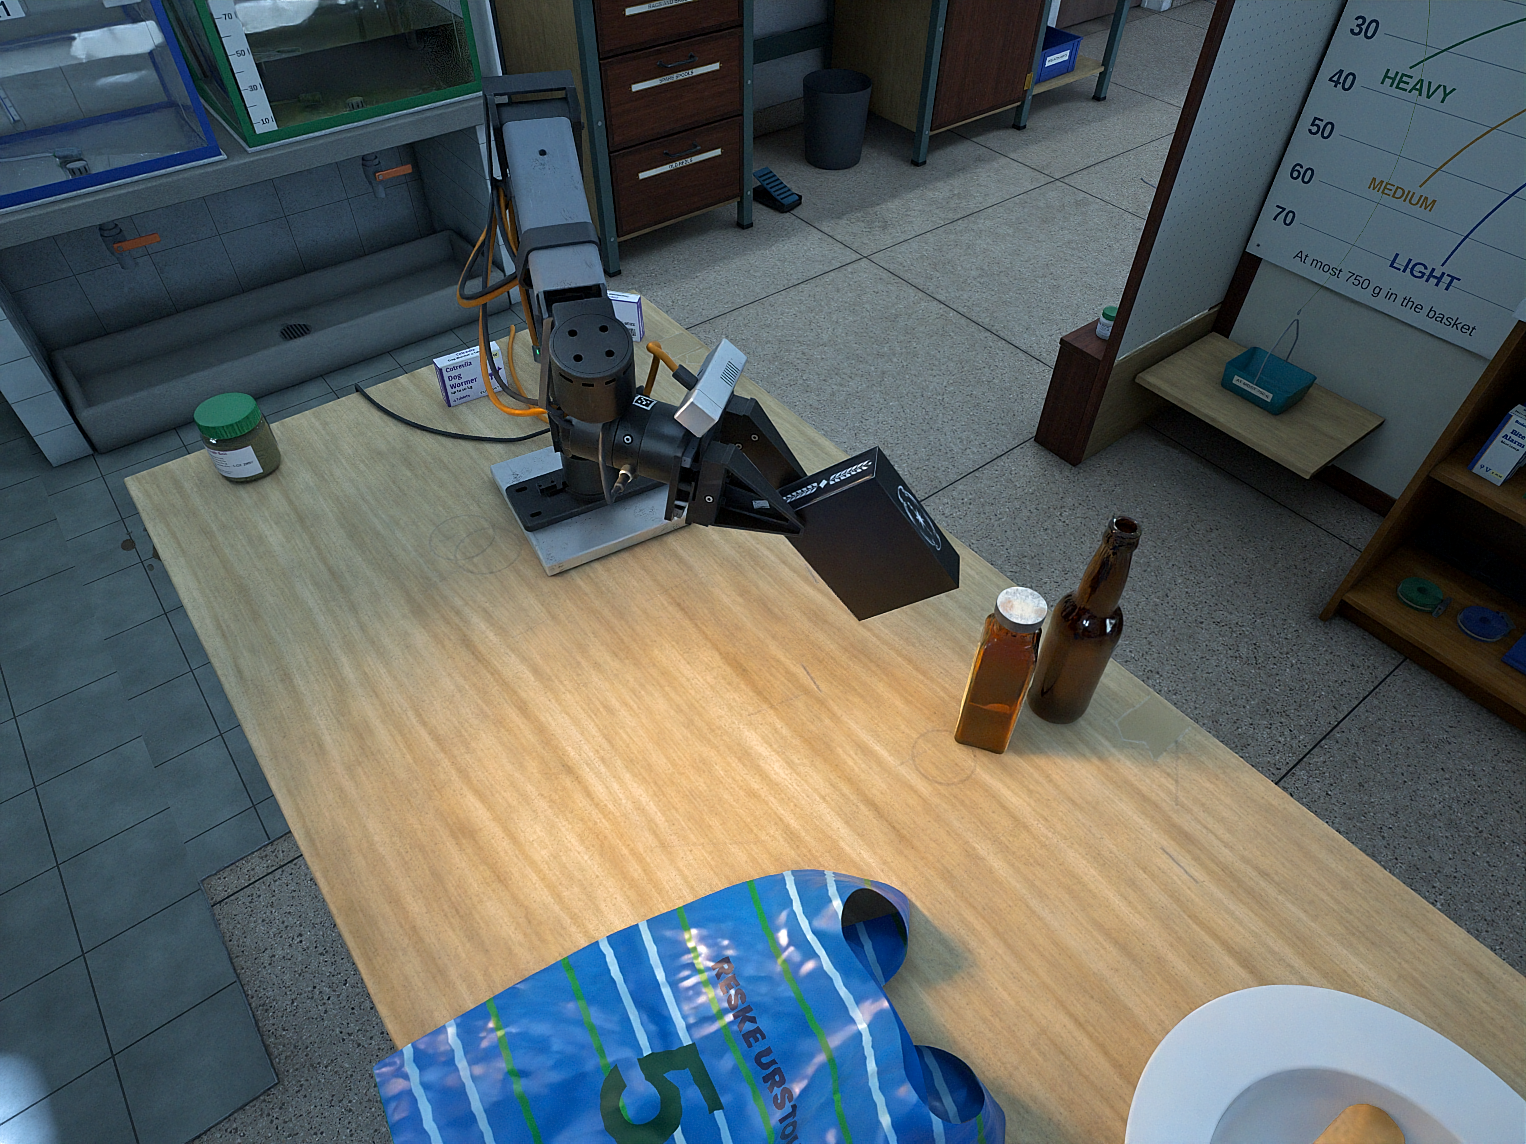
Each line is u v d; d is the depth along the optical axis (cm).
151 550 223.5
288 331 280.8
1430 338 210.2
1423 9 184.0
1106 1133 66.4
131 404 244.3
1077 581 220.2
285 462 114.9
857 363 279.8
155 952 159.1
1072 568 223.1
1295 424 222.8
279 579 101.7
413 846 80.7
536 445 117.6
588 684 92.5
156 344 270.6
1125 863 80.3
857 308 300.6
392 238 321.2
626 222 302.6
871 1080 62.4
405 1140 65.2
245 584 101.1
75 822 175.3
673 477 72.3
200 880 167.8
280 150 231.8
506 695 91.5
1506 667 191.7
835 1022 68.9
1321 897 78.4
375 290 297.5
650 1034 69.2
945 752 87.6
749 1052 68.5
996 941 75.6
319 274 287.7
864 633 97.3
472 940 75.2
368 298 294.3
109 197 215.3
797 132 394.0
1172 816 83.4
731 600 100.3
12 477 240.8
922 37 343.5
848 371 277.0
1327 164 209.7
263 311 283.6
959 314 298.8
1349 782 184.3
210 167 224.9
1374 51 193.4
